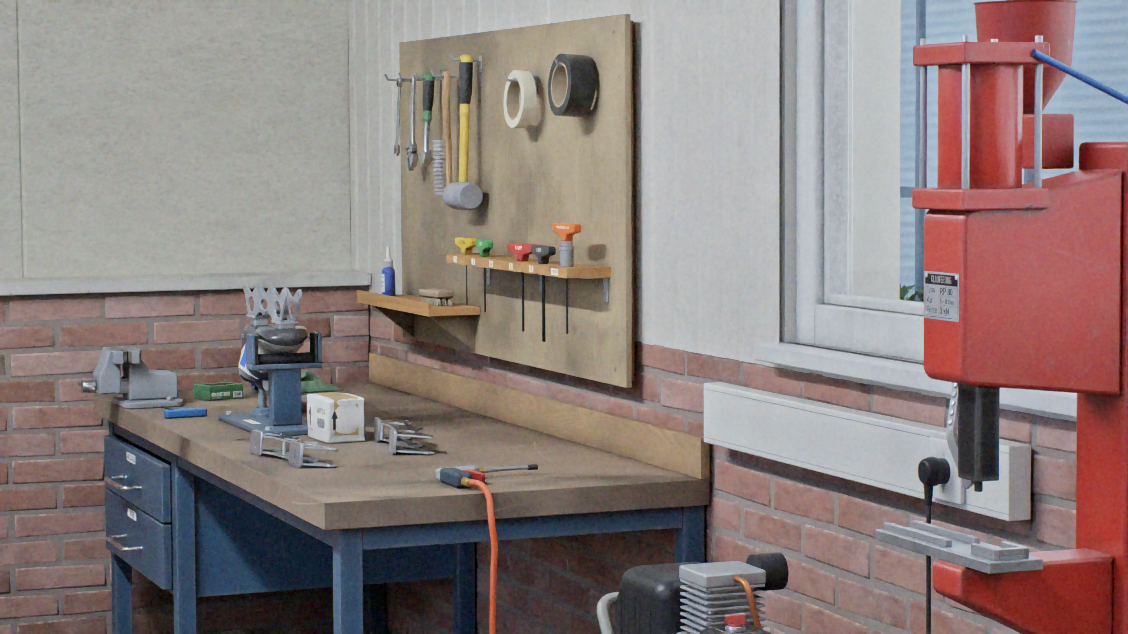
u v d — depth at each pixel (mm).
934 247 2596
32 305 5708
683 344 4310
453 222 5307
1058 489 3224
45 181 5848
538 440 4764
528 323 4906
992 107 2545
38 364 5719
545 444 4701
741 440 4006
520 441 4750
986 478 2595
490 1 5150
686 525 4219
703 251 4221
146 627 5853
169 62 5940
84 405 5766
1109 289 2611
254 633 5644
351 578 4003
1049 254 2581
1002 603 2600
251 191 6033
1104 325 2612
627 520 4182
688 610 3633
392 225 5815
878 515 3673
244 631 5668
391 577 5278
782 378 3957
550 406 4841
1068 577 2628
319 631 6010
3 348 5689
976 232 2547
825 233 3898
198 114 5974
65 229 5872
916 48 2604
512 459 4481
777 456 3887
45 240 5856
